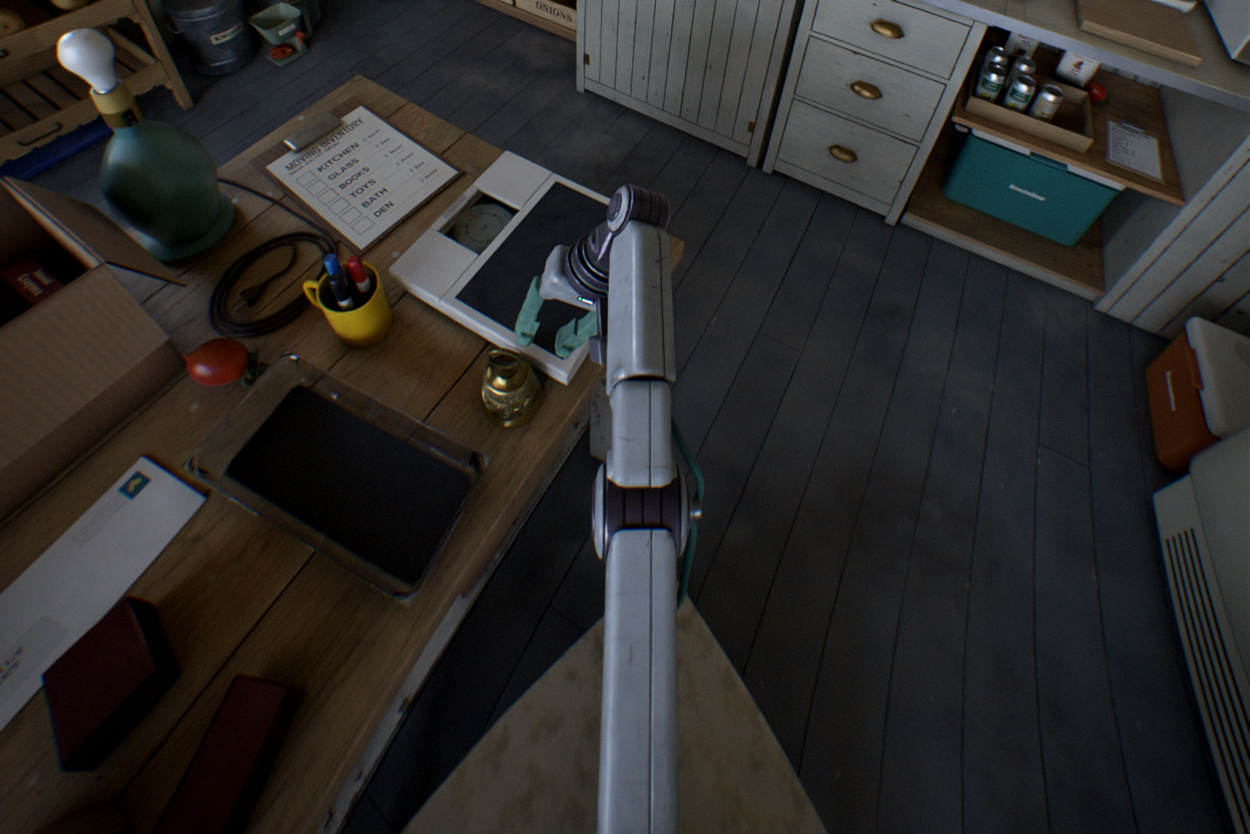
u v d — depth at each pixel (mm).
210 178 850
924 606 1227
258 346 771
